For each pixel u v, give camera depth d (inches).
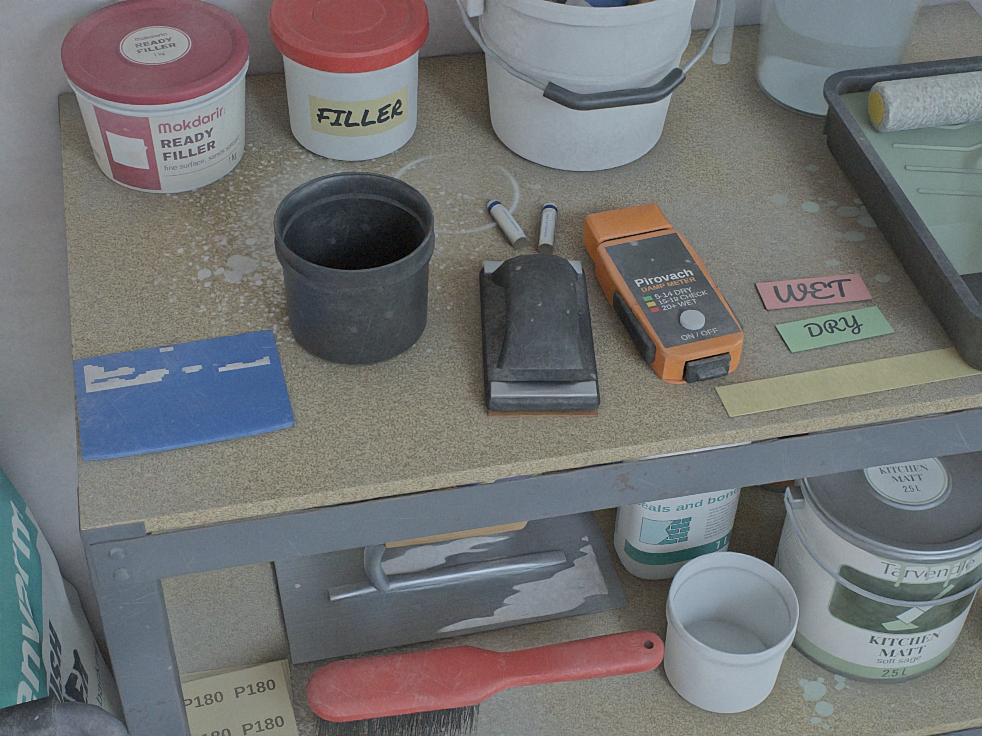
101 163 41.37
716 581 48.60
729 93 45.29
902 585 45.07
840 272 39.64
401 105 41.79
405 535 35.36
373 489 34.16
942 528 44.82
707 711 47.66
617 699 47.87
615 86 40.09
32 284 48.98
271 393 35.80
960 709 47.98
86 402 35.46
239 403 35.51
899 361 37.28
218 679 47.70
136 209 40.69
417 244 37.23
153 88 39.02
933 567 44.47
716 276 39.40
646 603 50.54
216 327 37.54
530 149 42.18
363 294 34.96
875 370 37.03
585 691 48.05
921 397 36.47
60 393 52.42
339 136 41.75
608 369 36.86
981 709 48.01
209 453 34.58
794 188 42.11
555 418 35.65
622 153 42.10
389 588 50.23
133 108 38.98
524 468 34.80
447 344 37.33
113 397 35.60
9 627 46.74
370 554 48.82
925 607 45.85
